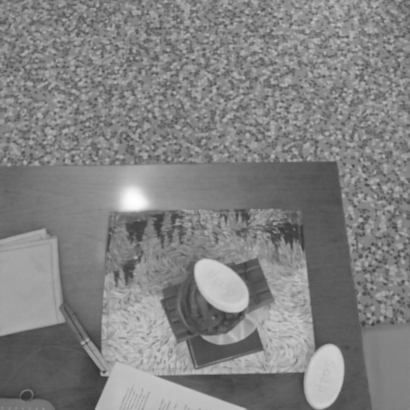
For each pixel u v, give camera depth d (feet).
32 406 3.064
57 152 6.742
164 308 3.123
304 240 3.499
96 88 7.163
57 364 3.170
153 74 7.259
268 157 6.700
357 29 7.586
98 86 7.177
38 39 7.528
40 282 3.357
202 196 3.638
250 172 3.716
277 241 3.493
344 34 7.548
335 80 7.206
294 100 7.069
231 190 3.657
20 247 3.457
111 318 3.281
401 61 7.339
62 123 6.927
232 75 7.247
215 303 2.950
